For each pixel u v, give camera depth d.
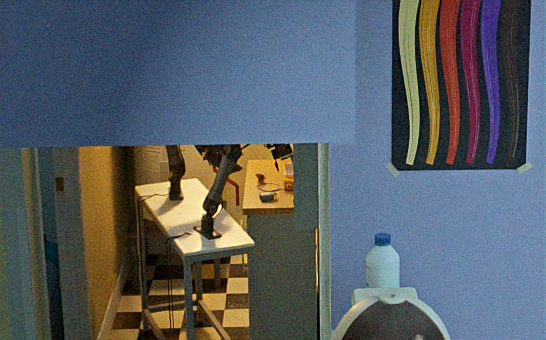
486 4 3.795
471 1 3.786
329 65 1.963
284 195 6.565
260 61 1.946
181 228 6.240
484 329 4.077
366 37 3.771
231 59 1.938
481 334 4.080
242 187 8.136
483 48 3.830
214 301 7.486
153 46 1.915
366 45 3.777
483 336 4.082
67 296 6.257
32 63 1.894
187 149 7.466
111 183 7.280
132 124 1.942
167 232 6.214
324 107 1.980
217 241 6.091
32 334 5.095
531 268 4.044
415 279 3.997
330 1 1.937
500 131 3.907
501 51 3.840
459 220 3.966
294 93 1.967
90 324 6.365
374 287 3.719
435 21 3.787
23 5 1.869
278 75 1.956
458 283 4.022
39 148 7.410
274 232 6.421
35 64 1.895
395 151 3.875
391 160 3.883
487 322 4.072
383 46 3.786
